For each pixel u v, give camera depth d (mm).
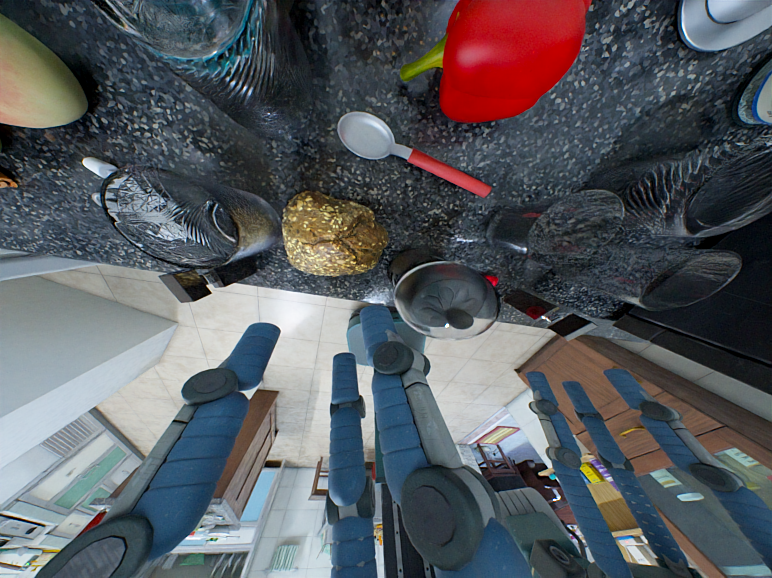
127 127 171
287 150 183
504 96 135
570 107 173
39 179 190
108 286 1118
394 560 450
